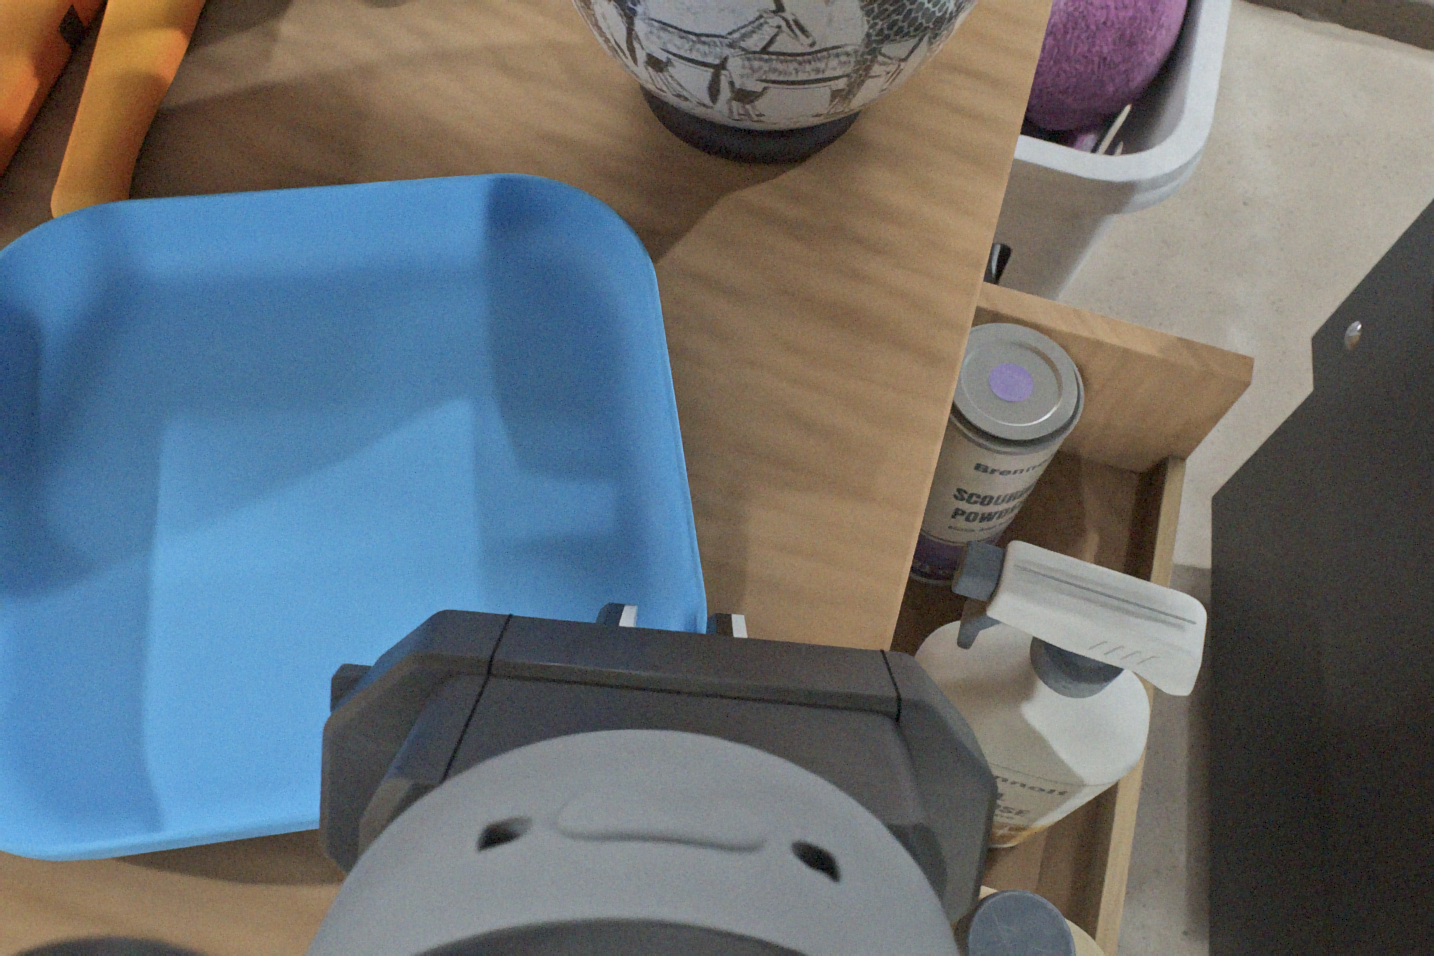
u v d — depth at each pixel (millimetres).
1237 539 1142
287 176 367
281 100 379
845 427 342
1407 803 750
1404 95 1606
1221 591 1156
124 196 347
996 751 516
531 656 215
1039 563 431
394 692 211
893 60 313
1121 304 1422
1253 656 1058
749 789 144
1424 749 743
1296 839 920
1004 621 442
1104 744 505
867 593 320
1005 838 636
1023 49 412
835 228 373
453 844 135
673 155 381
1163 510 735
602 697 207
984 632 518
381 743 213
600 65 395
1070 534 757
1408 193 1530
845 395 346
